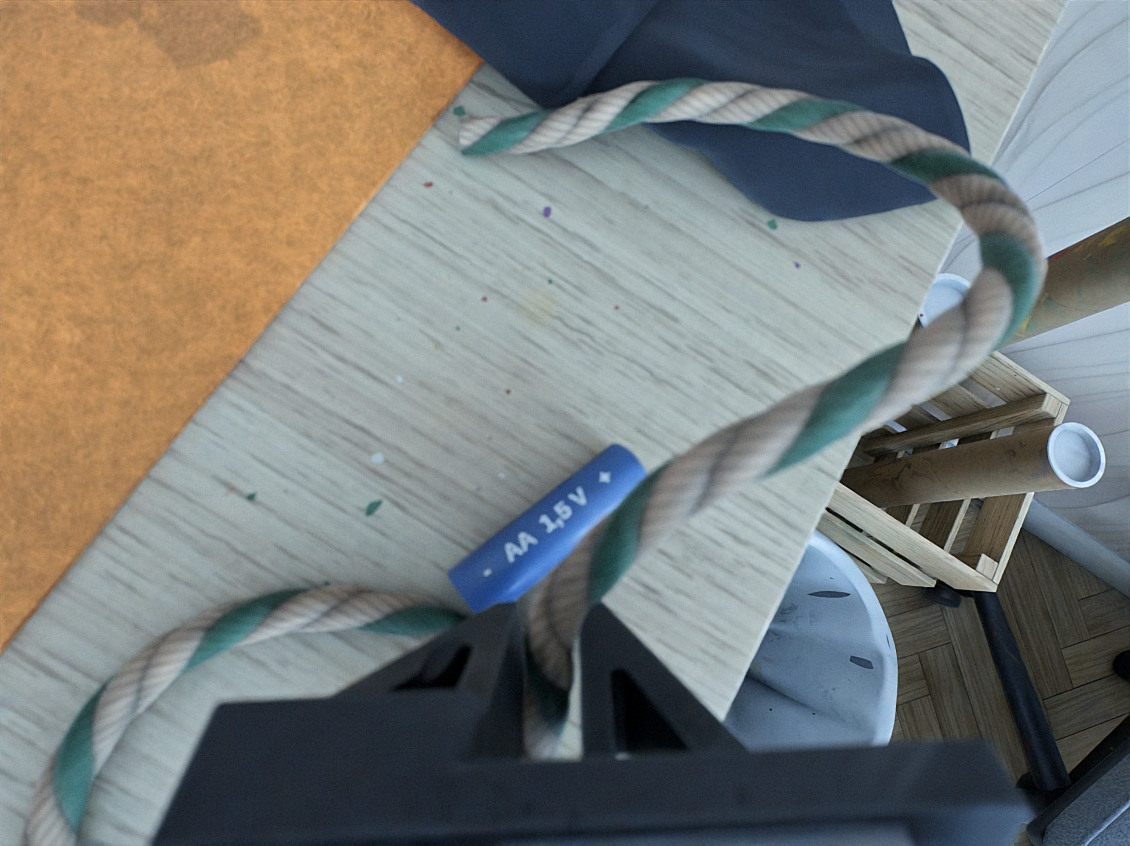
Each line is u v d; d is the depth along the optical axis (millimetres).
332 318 159
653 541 98
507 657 106
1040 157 534
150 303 150
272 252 157
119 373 146
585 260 173
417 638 142
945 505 773
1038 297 480
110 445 143
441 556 153
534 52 163
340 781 69
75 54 158
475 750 76
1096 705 1009
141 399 146
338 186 163
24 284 146
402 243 166
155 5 164
